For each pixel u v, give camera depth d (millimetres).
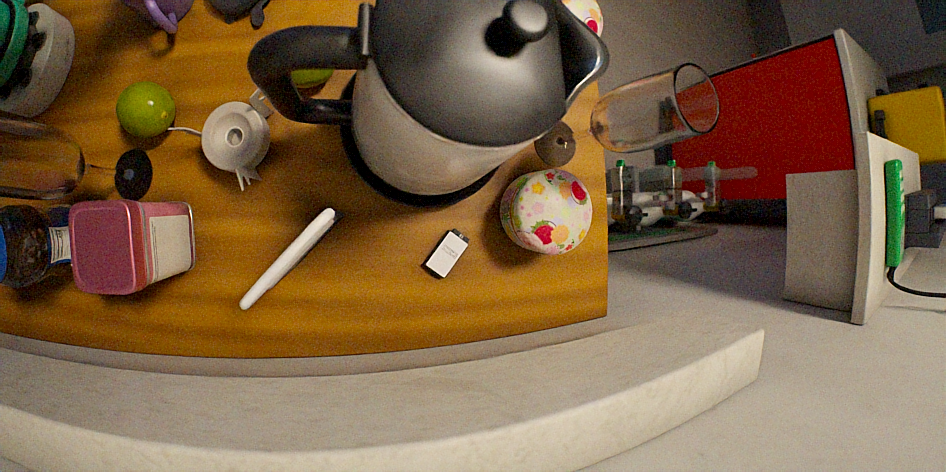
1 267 131
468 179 269
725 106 1115
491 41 164
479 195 395
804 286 345
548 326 415
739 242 876
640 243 937
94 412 113
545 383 201
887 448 86
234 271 323
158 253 239
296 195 343
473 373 222
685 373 190
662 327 265
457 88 161
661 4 1637
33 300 233
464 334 387
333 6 353
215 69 318
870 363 171
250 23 328
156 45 295
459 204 389
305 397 183
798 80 804
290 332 337
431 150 190
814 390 176
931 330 159
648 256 834
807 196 345
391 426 160
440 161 206
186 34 306
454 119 162
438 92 159
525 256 408
